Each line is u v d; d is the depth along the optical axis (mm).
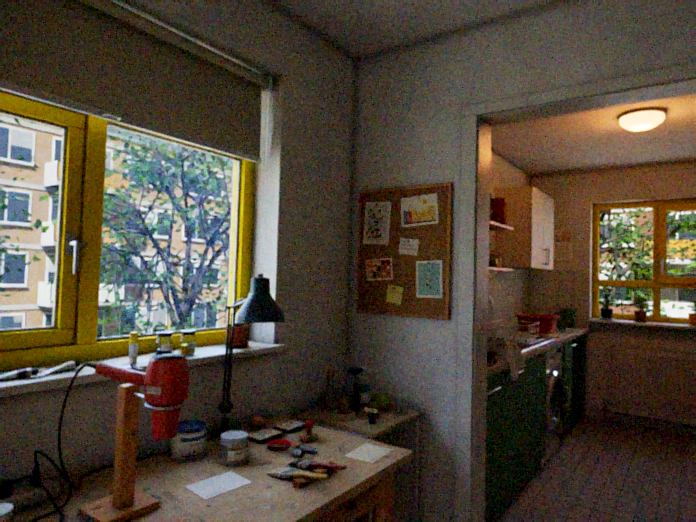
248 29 1929
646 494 3140
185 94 1788
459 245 2154
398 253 2333
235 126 1983
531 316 4148
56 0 1434
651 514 2871
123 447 1159
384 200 2394
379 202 2410
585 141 3922
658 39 1770
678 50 1733
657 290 4629
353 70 2526
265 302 1391
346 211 2475
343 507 1391
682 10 1733
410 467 2252
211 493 1285
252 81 2037
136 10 1614
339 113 2426
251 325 2125
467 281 2123
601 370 4786
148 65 1669
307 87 2224
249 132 2046
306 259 2218
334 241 2392
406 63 2374
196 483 1343
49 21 1416
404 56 2383
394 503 2291
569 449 3931
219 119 1916
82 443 1405
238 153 1985
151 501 1197
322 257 2314
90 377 1378
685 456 3862
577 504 2964
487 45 2141
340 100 2433
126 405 1164
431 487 2187
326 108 2339
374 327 2403
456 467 2110
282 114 2088
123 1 1562
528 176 5231
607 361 4760
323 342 2320
